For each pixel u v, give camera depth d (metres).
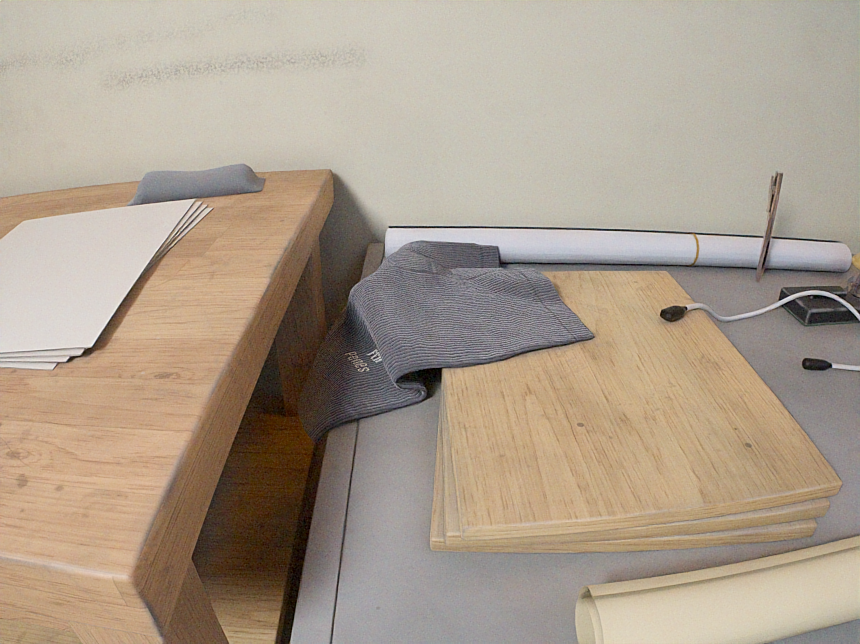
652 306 0.532
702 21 0.637
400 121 0.704
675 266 0.706
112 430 0.273
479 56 0.666
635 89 0.683
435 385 0.487
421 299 0.522
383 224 0.769
